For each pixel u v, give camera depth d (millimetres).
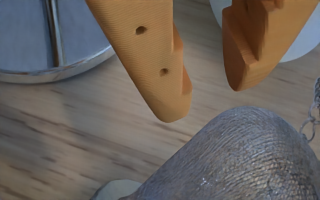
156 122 219
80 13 236
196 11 243
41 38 230
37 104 223
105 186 165
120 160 212
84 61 226
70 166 211
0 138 217
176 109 128
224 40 136
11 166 211
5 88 227
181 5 245
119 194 167
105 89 226
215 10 217
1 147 215
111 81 228
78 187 207
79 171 210
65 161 212
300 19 125
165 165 156
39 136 217
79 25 233
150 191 153
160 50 115
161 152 213
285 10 121
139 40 112
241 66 130
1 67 225
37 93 226
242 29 132
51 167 211
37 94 226
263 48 126
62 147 215
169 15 111
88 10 236
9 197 206
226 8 135
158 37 113
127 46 112
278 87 225
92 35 231
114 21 107
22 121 220
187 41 236
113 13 106
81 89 226
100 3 104
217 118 152
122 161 212
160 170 156
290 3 121
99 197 160
